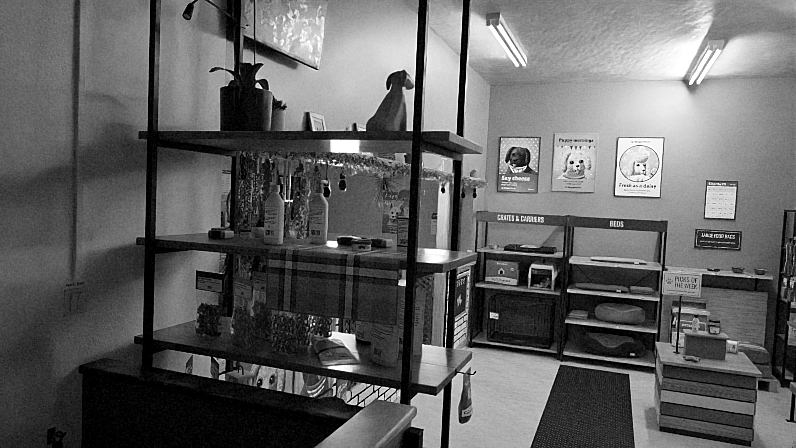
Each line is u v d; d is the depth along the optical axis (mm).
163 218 2251
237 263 2620
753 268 6559
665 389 4713
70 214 1866
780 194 6440
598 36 5192
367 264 1726
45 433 1830
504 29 4961
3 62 1636
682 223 6807
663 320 6883
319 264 1785
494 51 5870
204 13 2397
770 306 6511
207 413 1756
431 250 2059
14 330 1714
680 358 4782
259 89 2035
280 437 1664
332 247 1992
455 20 4917
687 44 5316
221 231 2139
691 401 4635
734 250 6622
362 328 2107
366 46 3909
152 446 1840
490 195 7626
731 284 6644
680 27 4833
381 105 2010
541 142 7365
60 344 1861
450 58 5795
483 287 7650
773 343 6483
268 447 1680
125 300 2100
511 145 7496
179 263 2350
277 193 2008
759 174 6507
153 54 1967
